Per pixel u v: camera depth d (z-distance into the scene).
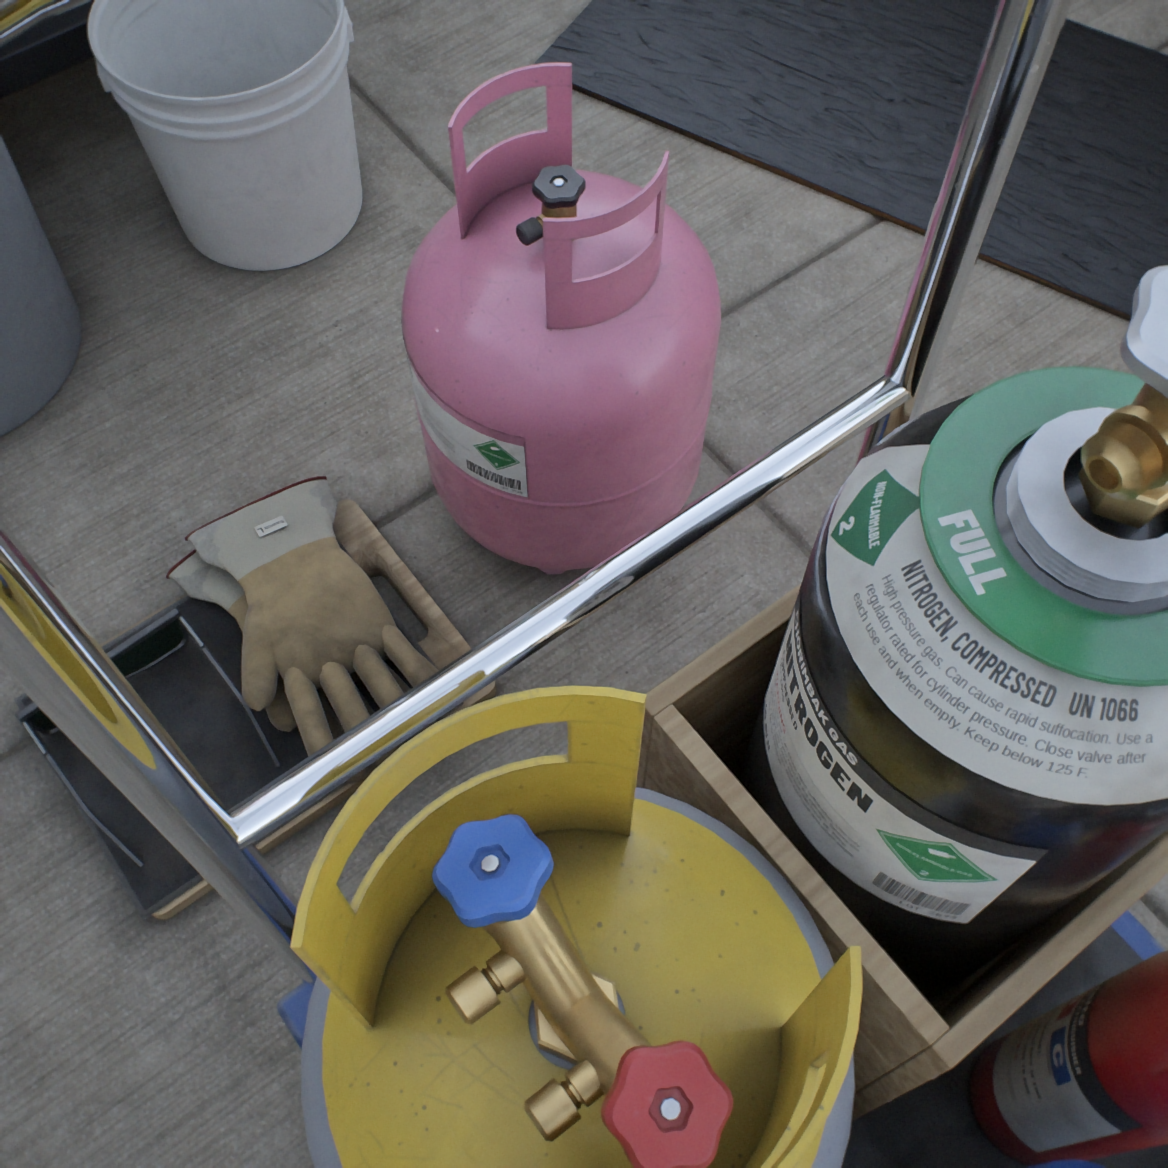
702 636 1.096
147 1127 0.906
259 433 1.201
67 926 0.976
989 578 0.403
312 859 1.001
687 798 0.626
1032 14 0.438
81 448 1.193
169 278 1.295
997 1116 0.712
